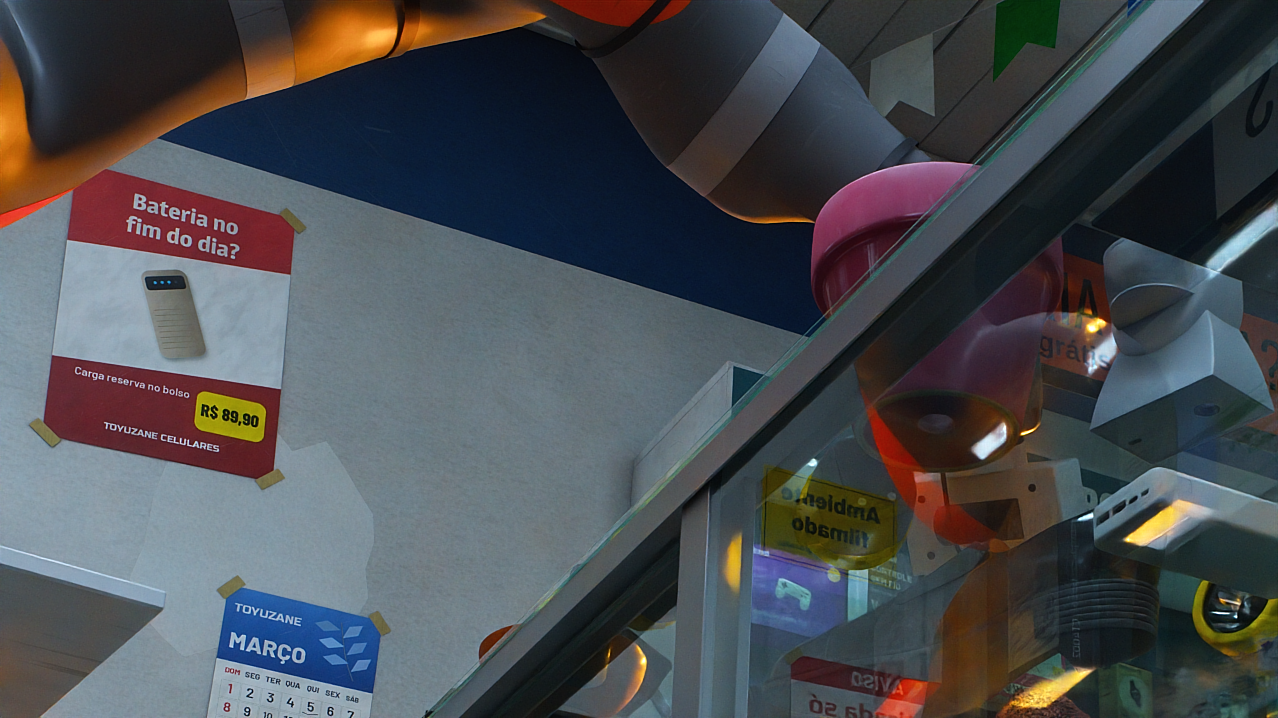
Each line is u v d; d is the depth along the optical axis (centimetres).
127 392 301.0
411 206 333.2
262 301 315.4
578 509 330.5
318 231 323.9
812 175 155.4
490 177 341.9
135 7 141.0
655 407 343.3
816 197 155.8
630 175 355.4
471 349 330.3
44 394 295.3
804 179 155.6
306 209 324.1
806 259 367.8
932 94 337.4
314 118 329.7
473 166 341.0
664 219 355.9
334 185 327.7
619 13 149.0
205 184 317.2
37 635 126.5
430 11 154.1
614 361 342.3
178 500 299.8
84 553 291.0
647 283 350.2
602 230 349.2
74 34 143.2
